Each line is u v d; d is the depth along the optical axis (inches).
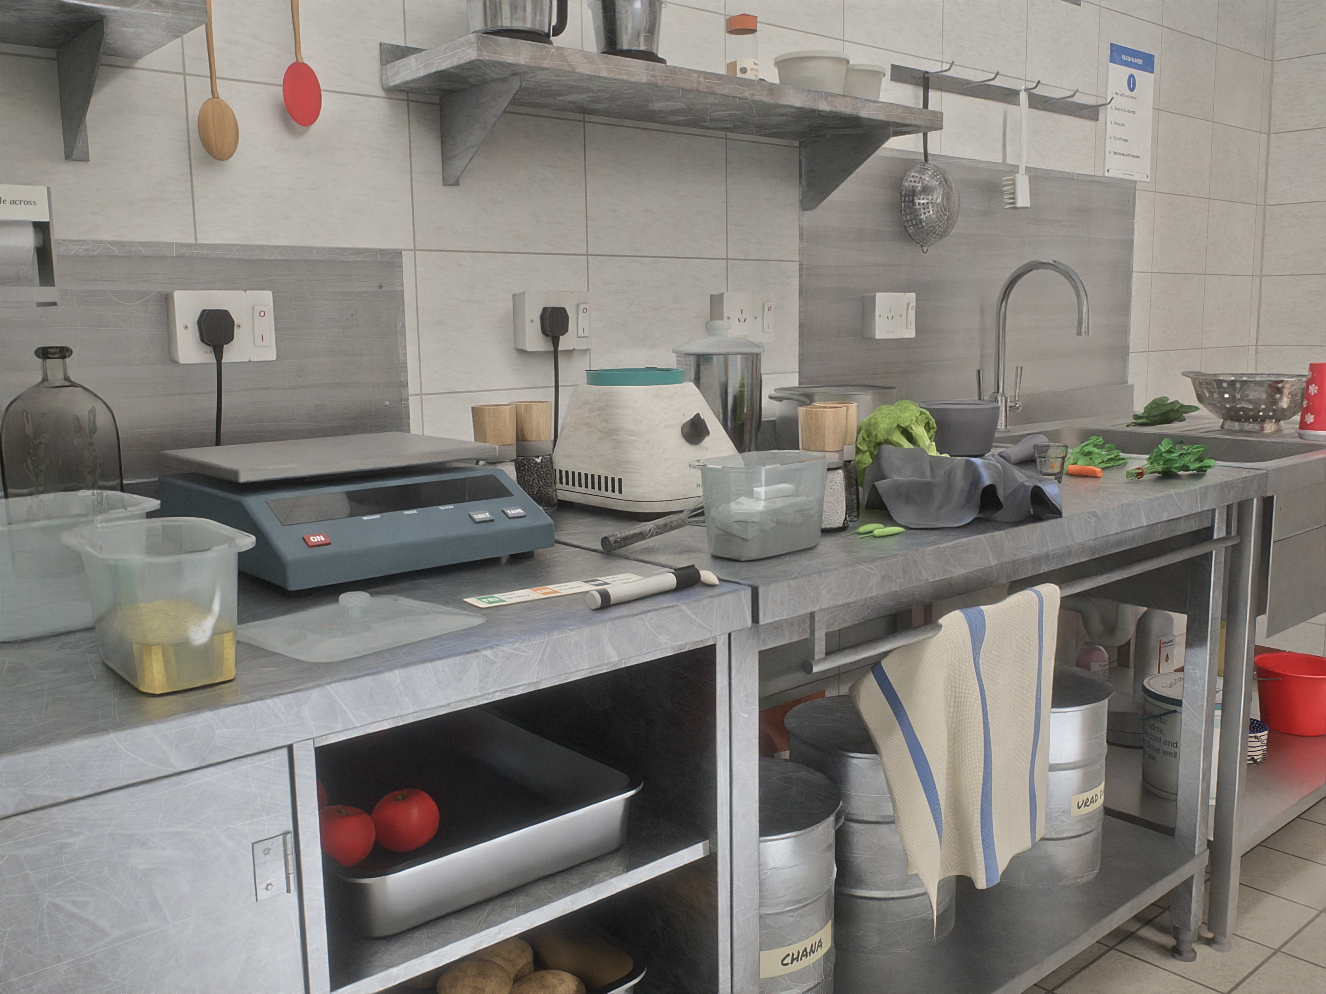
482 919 40.15
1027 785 57.96
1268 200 133.06
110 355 54.63
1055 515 58.27
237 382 58.68
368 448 51.02
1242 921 84.25
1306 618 81.36
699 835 46.46
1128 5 109.89
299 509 44.81
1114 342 114.49
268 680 33.16
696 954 47.54
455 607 41.34
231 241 57.76
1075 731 71.94
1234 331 131.69
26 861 29.31
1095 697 72.74
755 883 49.00
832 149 81.19
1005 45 97.84
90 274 53.69
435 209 64.90
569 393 72.20
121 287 54.63
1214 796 85.26
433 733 57.37
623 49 64.88
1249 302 133.46
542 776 50.49
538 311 68.38
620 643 39.91
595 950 49.04
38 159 51.81
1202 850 78.18
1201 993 75.41
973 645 53.25
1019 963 65.03
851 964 65.24
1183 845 78.20
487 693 36.58
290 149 59.21
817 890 56.52
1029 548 56.14
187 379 57.05
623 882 43.35
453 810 49.02
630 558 49.85
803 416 54.11
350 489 47.04
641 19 64.62
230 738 31.29
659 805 48.28
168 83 55.05
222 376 58.15
